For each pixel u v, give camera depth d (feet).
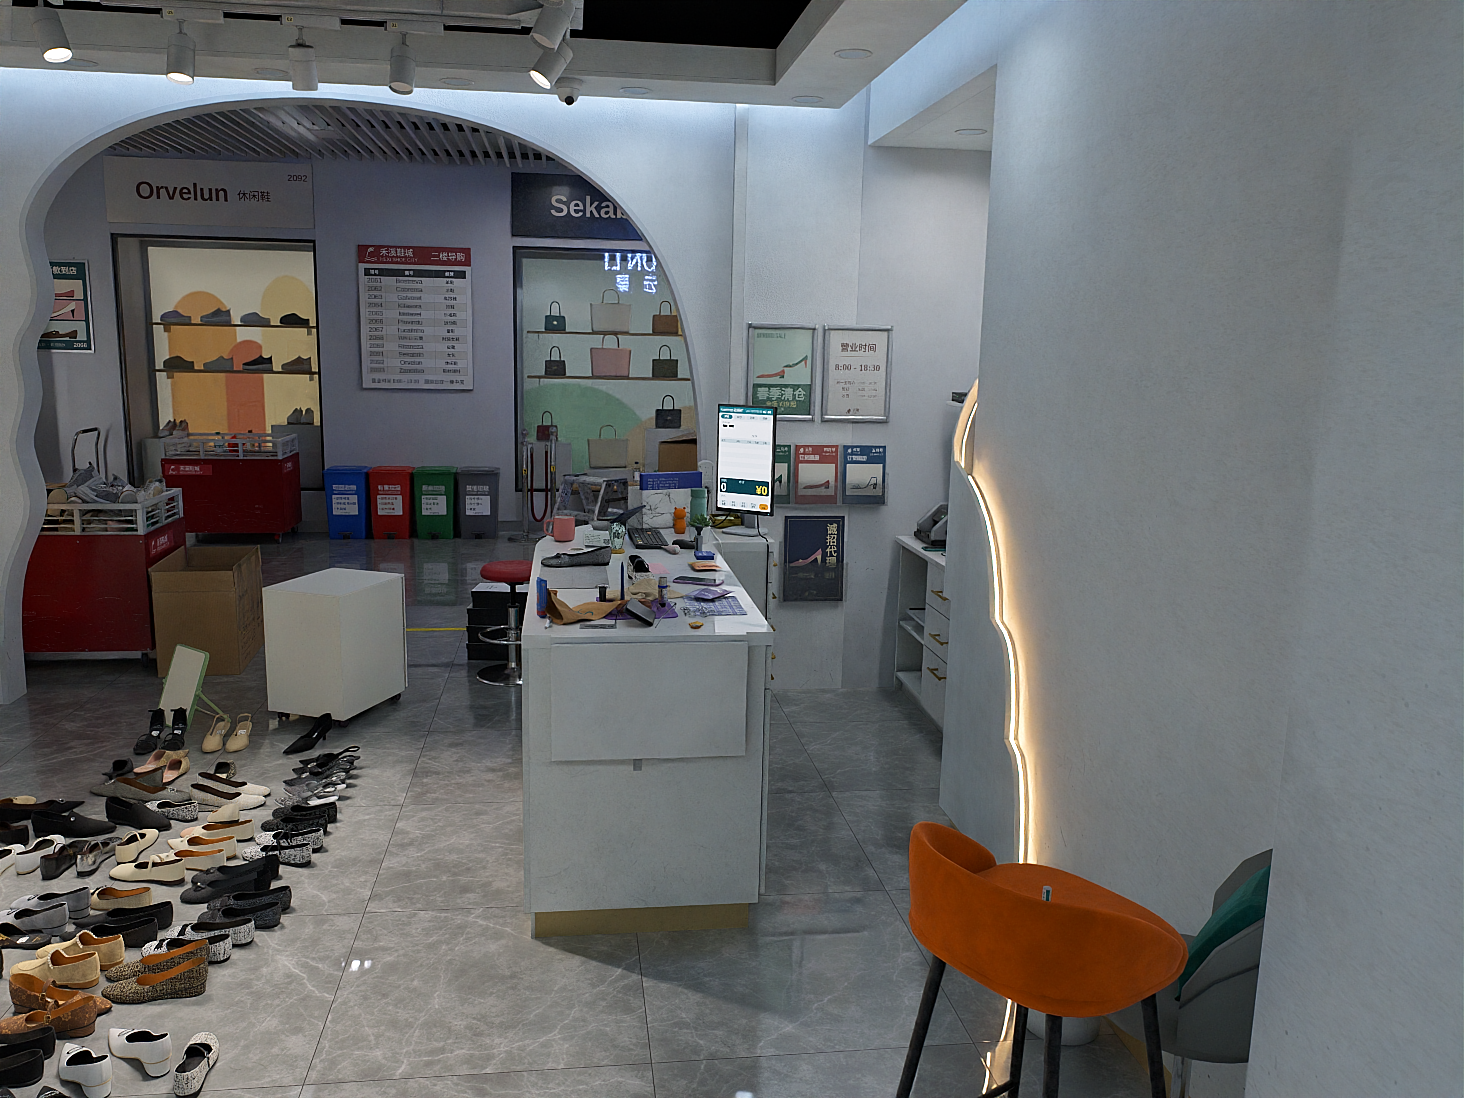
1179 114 8.444
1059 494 10.525
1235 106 7.735
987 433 12.332
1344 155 6.650
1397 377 4.593
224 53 14.186
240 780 14.340
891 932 10.983
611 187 16.835
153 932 10.445
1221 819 7.922
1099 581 9.735
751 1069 8.872
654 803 10.649
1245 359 7.628
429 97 16.289
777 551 18.164
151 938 10.441
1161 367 8.709
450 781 14.454
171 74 12.735
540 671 10.279
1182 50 8.401
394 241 31.115
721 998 9.820
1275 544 7.309
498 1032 9.273
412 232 31.134
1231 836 7.802
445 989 9.865
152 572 18.126
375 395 31.777
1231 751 7.800
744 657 10.352
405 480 31.039
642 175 16.862
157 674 18.649
